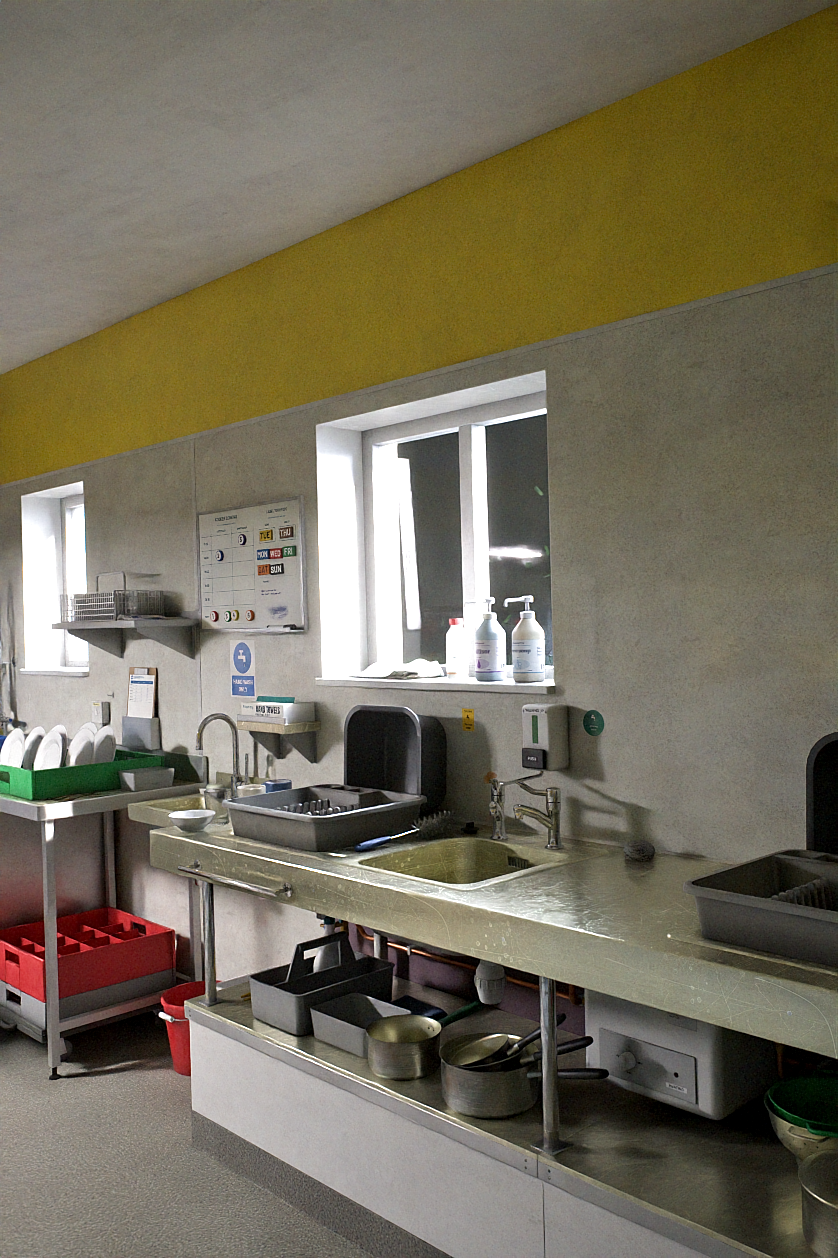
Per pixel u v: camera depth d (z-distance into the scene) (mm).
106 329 4426
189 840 2857
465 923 2130
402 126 2700
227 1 2140
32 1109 3337
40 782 3675
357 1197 2560
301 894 2511
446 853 2744
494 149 2846
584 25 2262
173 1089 3455
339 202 3176
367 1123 2527
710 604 2443
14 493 5090
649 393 2547
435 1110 2339
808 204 2259
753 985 1683
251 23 2221
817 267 2248
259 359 3668
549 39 2313
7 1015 3784
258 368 3674
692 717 2484
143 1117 3262
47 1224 2687
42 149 2775
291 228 3374
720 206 2406
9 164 2858
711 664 2445
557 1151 2136
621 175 2594
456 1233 2323
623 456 2604
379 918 2315
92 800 3633
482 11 2200
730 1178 2023
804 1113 2137
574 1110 2320
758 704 2364
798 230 2276
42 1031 3589
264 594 3652
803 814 2295
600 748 2673
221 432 3836
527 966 2017
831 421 2230
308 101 2558
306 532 3499
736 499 2390
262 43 2298
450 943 2162
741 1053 2212
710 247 2427
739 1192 1973
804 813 2293
